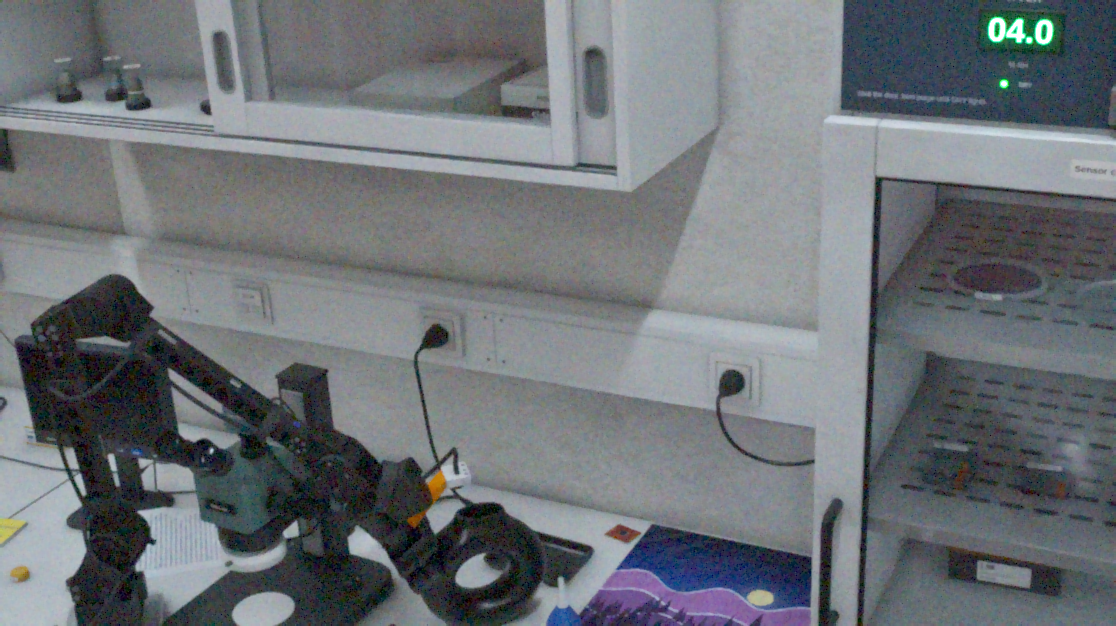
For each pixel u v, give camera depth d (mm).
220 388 1996
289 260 2539
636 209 2204
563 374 2292
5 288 2834
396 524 2028
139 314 1941
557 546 2347
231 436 2784
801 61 1995
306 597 2196
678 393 2207
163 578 2323
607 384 2264
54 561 2388
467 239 2369
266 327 2551
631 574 2265
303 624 2130
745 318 2190
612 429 2383
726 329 2160
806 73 1998
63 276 2740
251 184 2536
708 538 2353
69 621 2191
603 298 2293
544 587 2246
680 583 2235
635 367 2225
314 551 2257
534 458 2482
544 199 2272
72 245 2698
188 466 2002
